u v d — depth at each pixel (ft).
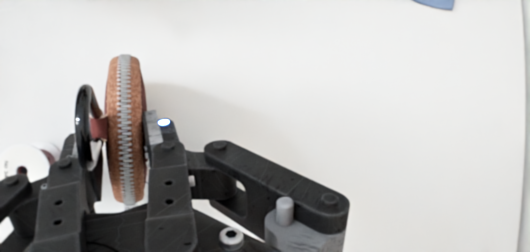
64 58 0.744
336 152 0.964
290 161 0.919
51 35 0.734
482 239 1.171
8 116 0.703
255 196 0.385
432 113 1.082
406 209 1.046
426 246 1.076
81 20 0.755
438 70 1.094
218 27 0.859
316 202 0.340
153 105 0.809
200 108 0.844
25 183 0.365
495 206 1.194
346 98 0.976
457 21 1.130
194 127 0.840
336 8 0.968
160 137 0.467
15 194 0.347
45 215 0.294
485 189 1.172
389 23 1.029
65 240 0.257
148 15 0.804
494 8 1.203
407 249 1.050
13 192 0.349
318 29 0.949
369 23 1.005
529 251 1.274
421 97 1.067
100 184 0.478
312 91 0.941
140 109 0.519
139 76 0.540
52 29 0.734
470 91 1.145
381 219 1.015
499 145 1.199
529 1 1.315
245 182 0.389
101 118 0.472
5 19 0.699
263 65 0.897
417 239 1.063
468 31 1.148
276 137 0.907
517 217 1.244
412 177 1.054
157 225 0.276
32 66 0.721
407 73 1.049
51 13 0.733
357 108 0.987
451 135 1.111
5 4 0.698
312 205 0.336
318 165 0.946
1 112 0.698
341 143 0.970
